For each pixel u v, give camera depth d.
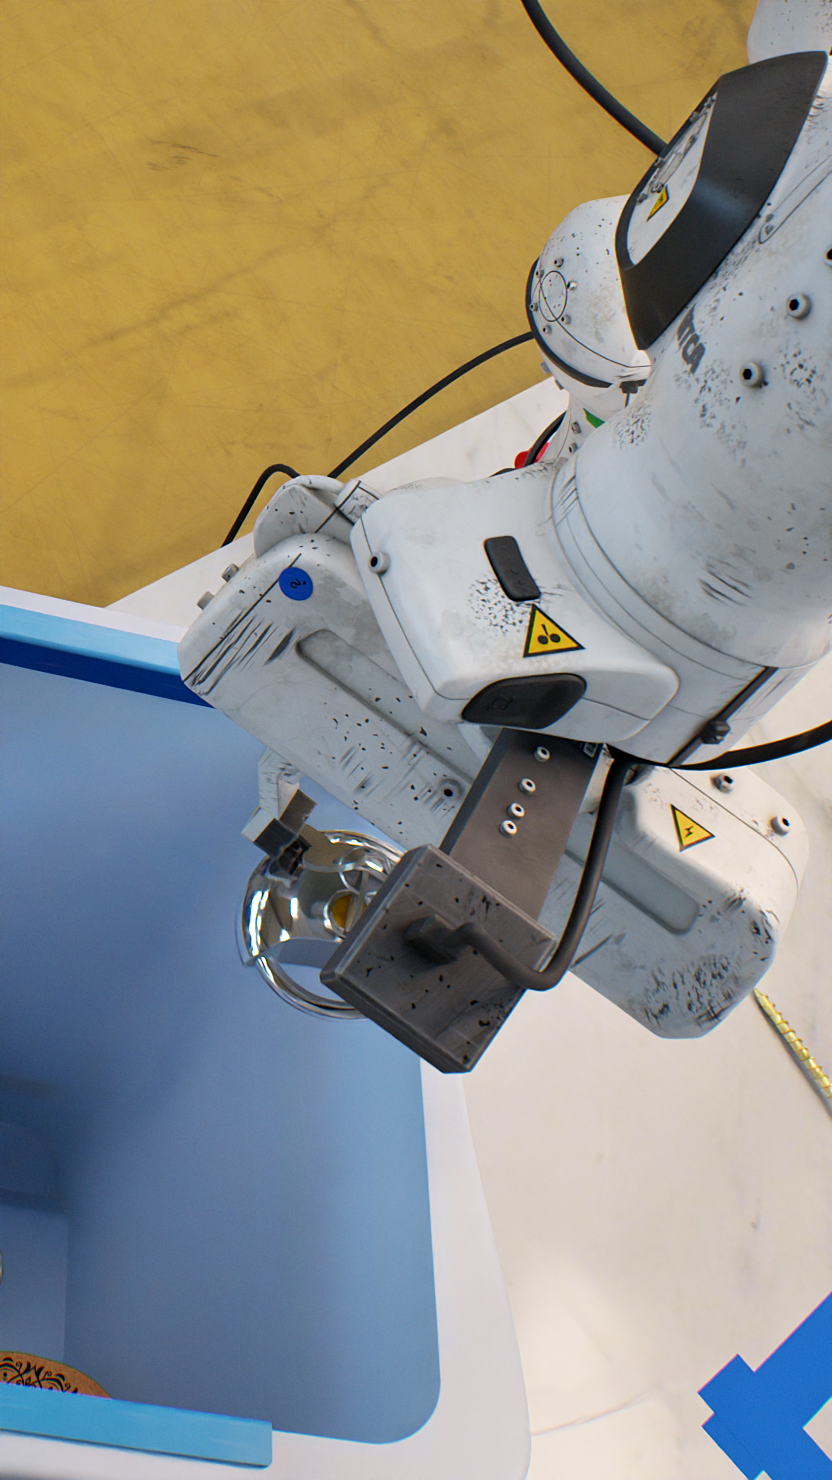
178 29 3.249
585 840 0.697
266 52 3.271
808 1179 1.216
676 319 0.637
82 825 0.947
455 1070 0.582
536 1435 1.078
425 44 3.397
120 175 3.003
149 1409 0.684
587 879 0.635
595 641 0.620
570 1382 1.101
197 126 3.116
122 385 2.750
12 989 1.030
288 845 0.762
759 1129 1.229
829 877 1.362
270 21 3.324
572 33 3.530
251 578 0.707
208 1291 0.901
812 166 0.608
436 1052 0.579
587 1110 1.208
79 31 3.182
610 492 0.624
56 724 0.903
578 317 1.085
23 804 0.938
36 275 2.834
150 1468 0.674
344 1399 0.772
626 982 0.712
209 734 0.904
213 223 2.992
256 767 0.917
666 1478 1.080
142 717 0.899
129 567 2.565
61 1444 0.672
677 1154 1.205
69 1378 0.943
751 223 0.617
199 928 0.989
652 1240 1.166
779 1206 1.200
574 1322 1.123
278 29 3.317
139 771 0.921
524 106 3.364
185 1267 0.928
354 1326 0.781
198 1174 0.944
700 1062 1.248
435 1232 0.752
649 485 0.614
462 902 0.589
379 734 0.711
